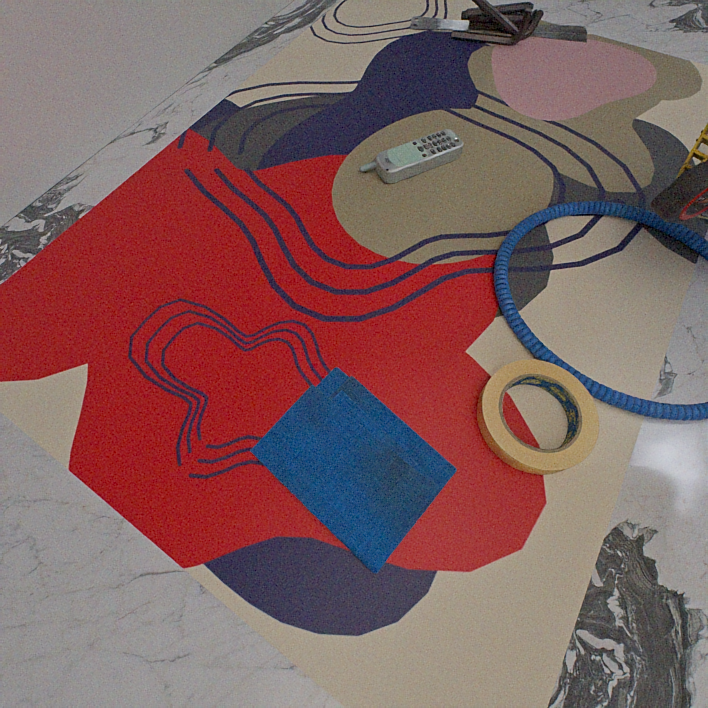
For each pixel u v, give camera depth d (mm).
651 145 613
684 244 529
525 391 447
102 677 348
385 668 344
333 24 791
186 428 441
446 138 599
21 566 387
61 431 444
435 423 435
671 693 331
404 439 426
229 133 656
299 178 605
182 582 377
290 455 420
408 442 424
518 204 569
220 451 429
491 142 627
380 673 342
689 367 455
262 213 576
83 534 398
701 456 412
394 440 426
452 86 692
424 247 540
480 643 349
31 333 501
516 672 340
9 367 481
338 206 578
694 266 514
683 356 461
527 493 401
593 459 413
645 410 419
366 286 516
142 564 385
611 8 787
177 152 640
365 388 452
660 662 340
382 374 462
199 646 355
